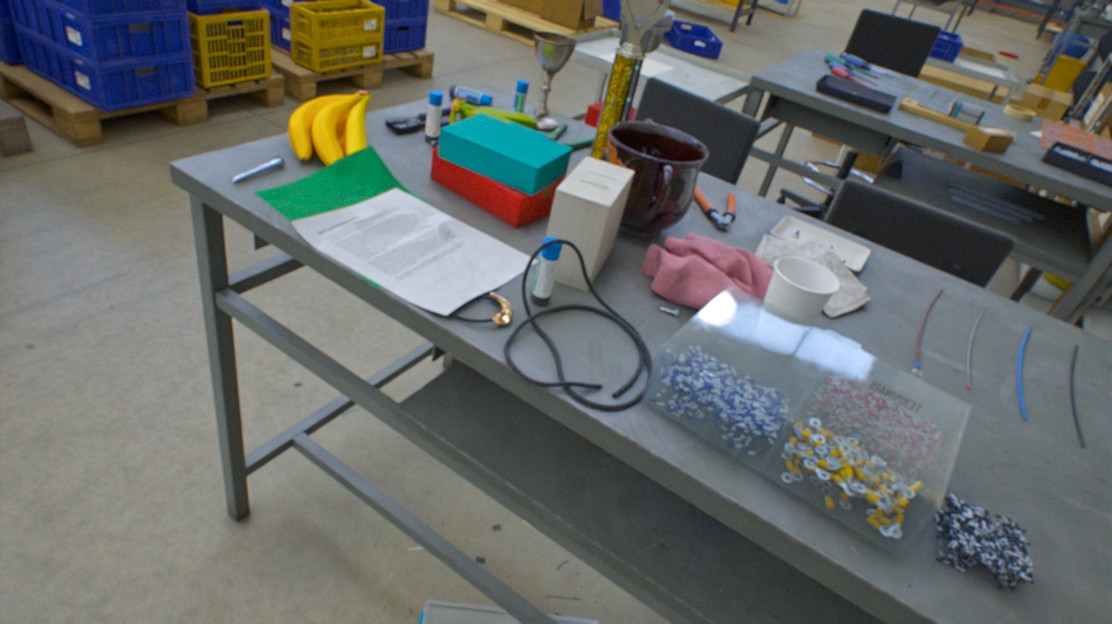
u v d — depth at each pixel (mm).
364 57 3699
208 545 1462
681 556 871
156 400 1757
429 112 1248
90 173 2587
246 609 1367
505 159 1044
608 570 878
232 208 994
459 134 1073
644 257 1074
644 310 950
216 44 3032
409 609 1429
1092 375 1033
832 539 676
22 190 2413
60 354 1823
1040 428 896
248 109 3330
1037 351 1062
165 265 2217
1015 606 651
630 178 981
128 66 2689
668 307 968
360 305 2236
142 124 2994
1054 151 1951
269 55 3261
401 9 3883
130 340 1913
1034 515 758
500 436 982
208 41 2994
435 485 1701
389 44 3932
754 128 1830
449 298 870
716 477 716
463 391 1043
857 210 1598
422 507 1641
